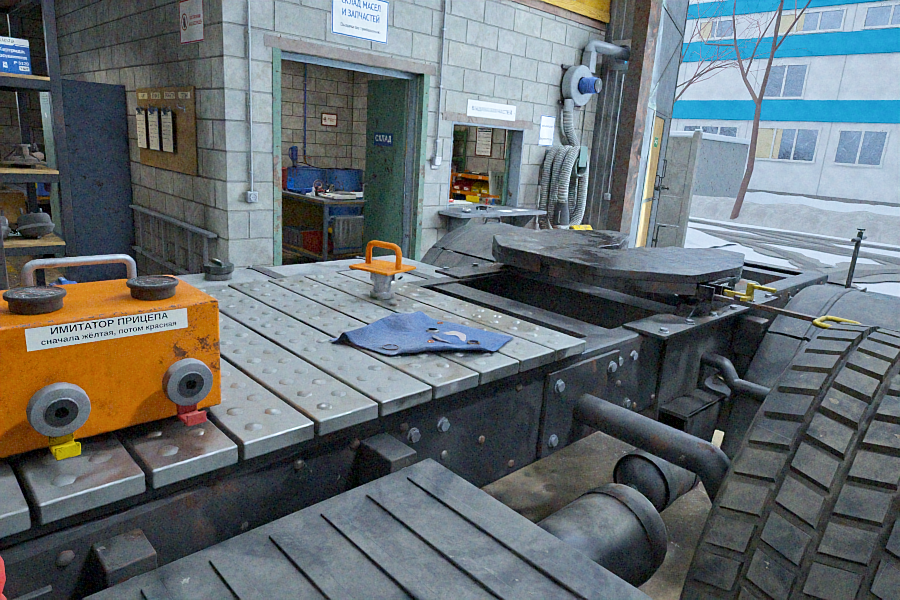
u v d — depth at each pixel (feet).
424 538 2.855
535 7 18.737
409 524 2.948
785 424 3.101
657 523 4.932
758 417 3.235
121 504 2.657
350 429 3.476
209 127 13.646
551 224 20.740
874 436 2.886
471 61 17.489
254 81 13.279
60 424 2.502
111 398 2.809
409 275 8.436
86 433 2.768
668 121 27.139
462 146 27.365
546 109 20.259
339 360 4.111
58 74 10.978
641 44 20.584
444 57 16.774
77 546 2.535
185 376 2.826
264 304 5.305
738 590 2.898
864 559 2.615
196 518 2.934
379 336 4.597
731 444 6.714
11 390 2.525
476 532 2.955
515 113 19.232
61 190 11.416
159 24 15.010
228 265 7.455
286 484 3.312
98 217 17.767
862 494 2.743
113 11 17.388
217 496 2.997
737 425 6.698
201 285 7.124
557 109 20.676
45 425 2.469
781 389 3.297
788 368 3.424
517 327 5.159
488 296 7.019
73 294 2.964
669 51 24.174
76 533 2.526
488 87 18.186
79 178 17.212
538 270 6.950
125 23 16.793
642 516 4.865
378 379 3.835
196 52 13.647
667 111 26.377
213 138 13.597
